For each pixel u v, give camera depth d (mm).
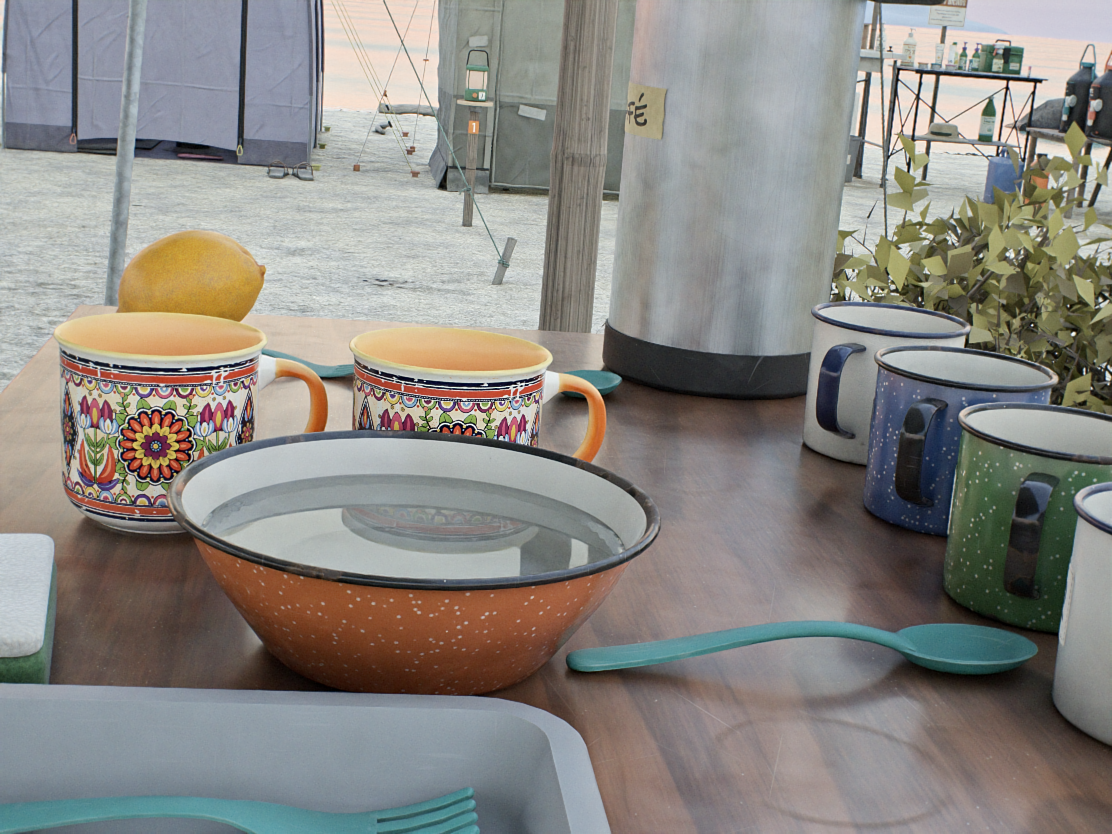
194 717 486
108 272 4172
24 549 593
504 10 7788
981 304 2727
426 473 684
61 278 5037
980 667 622
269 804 467
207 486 620
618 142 8022
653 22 1027
